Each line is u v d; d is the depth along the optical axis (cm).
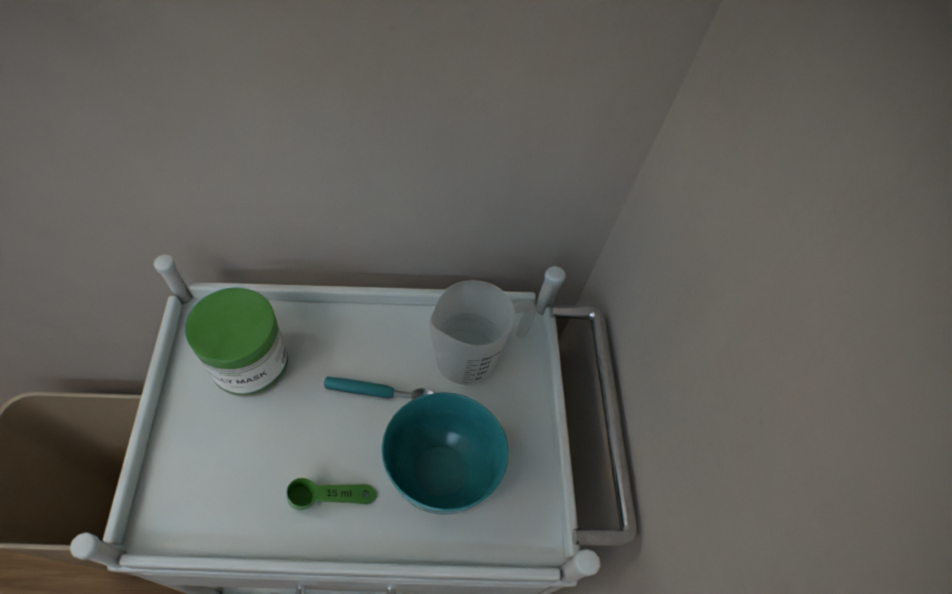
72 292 77.5
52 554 94.1
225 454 59.2
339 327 66.6
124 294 77.6
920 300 24.6
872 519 26.8
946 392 23.2
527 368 64.4
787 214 33.6
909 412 25.0
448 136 53.1
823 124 30.8
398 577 53.0
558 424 59.0
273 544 55.1
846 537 28.3
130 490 55.9
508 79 47.7
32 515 101.7
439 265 70.2
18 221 65.1
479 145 53.9
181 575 55.5
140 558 52.1
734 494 38.2
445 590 59.3
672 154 49.0
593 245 66.0
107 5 43.2
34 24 44.6
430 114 51.0
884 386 26.3
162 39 45.5
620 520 52.9
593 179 57.2
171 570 53.9
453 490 57.3
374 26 44.1
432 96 49.4
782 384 33.6
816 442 30.6
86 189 60.3
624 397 58.5
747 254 37.5
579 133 52.3
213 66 47.4
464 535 55.7
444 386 63.2
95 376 100.6
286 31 44.6
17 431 97.8
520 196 59.6
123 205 62.3
